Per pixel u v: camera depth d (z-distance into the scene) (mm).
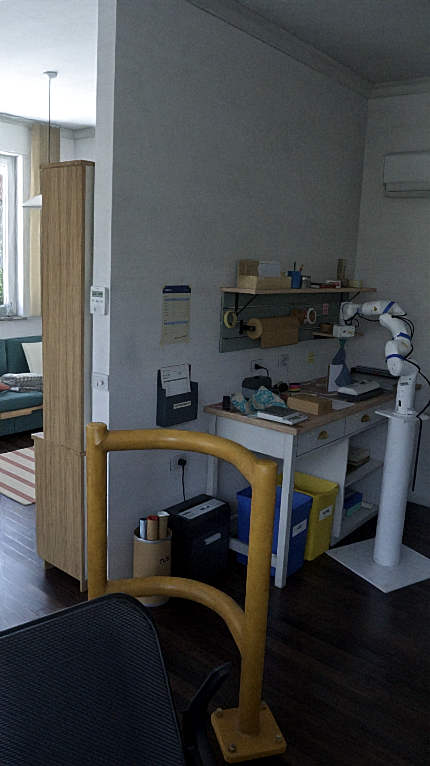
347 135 4092
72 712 1063
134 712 1141
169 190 2863
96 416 2854
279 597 3081
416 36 3219
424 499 4352
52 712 1043
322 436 3211
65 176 2691
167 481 3197
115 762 1087
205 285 3182
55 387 2936
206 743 1238
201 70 2896
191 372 3207
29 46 3670
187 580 2452
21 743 1004
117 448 2267
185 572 3063
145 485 3067
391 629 2835
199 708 1217
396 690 2411
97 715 1089
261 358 3703
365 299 4467
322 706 2308
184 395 3096
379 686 2433
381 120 4208
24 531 3671
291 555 3267
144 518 2967
